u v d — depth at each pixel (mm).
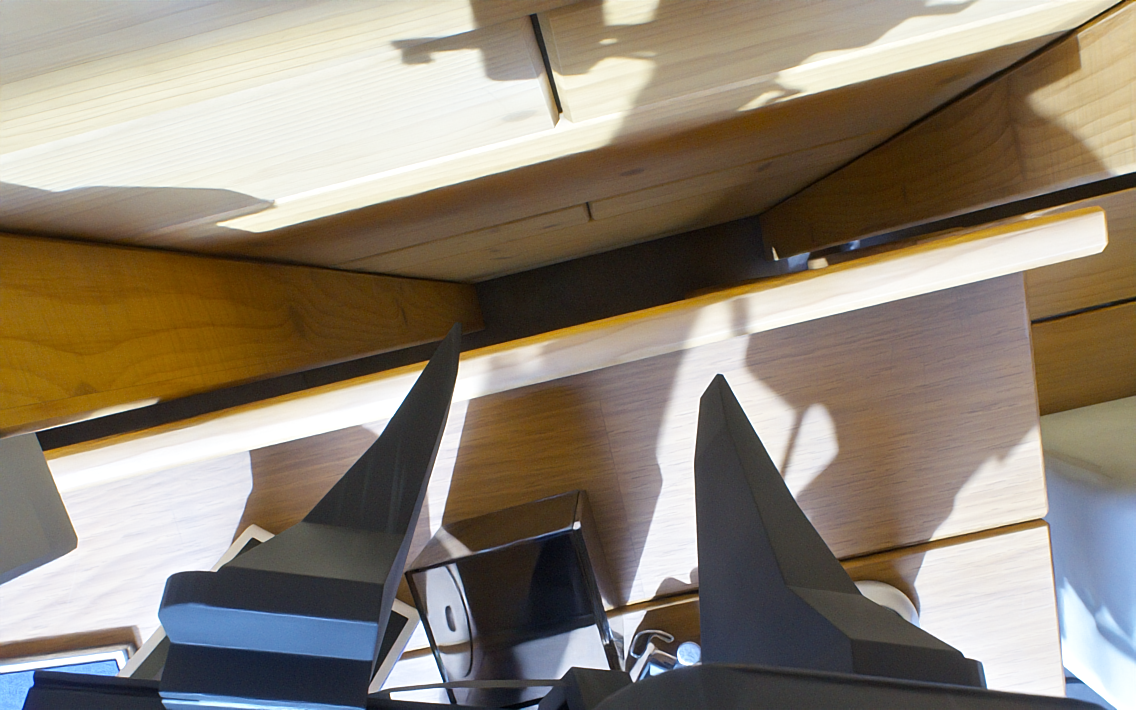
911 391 411
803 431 417
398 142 306
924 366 408
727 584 176
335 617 112
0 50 161
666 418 417
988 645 446
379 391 346
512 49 233
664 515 430
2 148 214
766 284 335
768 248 1209
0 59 164
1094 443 682
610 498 428
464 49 223
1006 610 440
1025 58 440
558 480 426
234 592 110
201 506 432
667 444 420
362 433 421
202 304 417
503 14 204
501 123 314
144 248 380
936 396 412
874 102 474
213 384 411
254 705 124
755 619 164
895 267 330
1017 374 409
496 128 320
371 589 115
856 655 134
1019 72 441
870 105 481
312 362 546
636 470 424
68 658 444
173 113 222
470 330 1146
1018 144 457
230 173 293
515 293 1268
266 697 122
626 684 136
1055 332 790
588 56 256
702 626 188
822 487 425
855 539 432
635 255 1251
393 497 140
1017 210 1226
